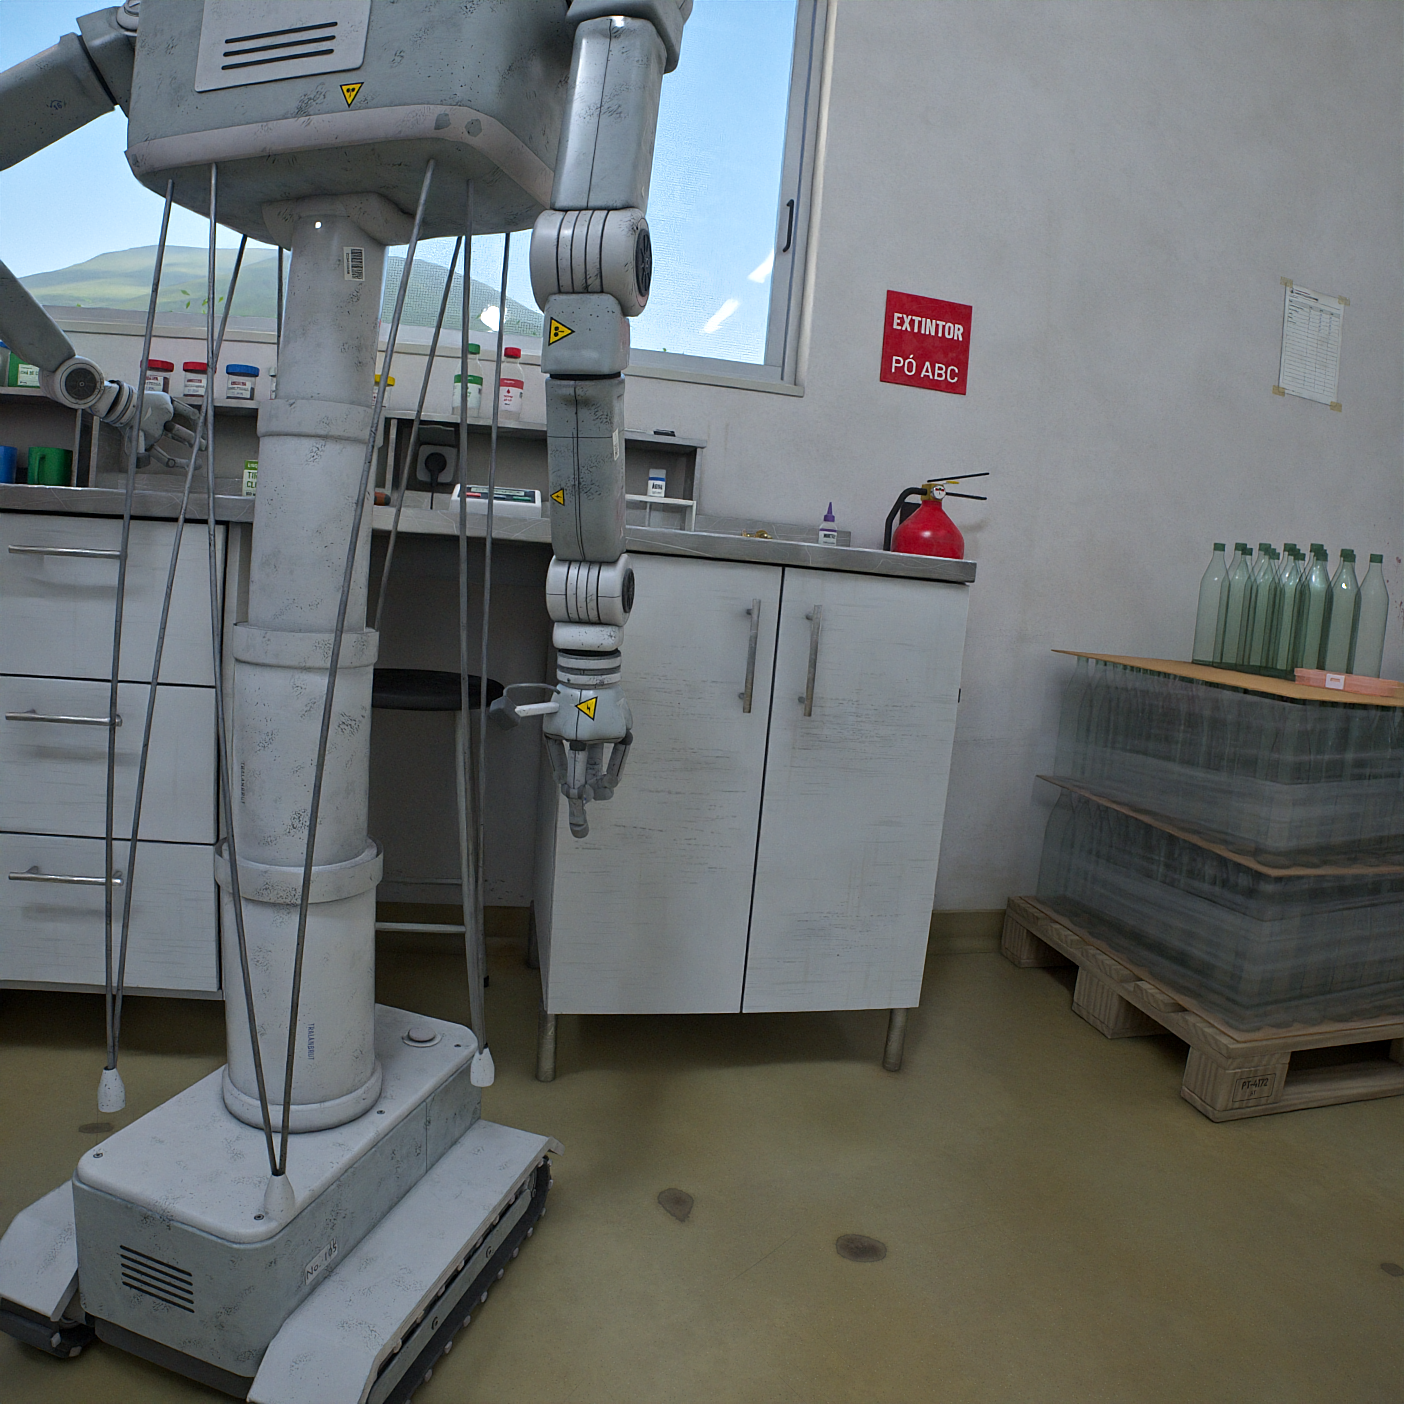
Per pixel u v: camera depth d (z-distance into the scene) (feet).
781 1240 3.880
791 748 4.954
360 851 3.172
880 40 6.569
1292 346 7.645
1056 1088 5.356
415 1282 2.850
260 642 2.880
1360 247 7.713
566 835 4.754
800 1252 3.808
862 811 5.083
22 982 4.285
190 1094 3.140
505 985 6.178
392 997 5.799
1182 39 7.100
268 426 2.864
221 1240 2.504
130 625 4.175
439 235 3.189
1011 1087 5.351
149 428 3.978
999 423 7.130
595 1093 4.965
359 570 3.053
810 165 6.842
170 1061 4.667
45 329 3.473
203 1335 2.556
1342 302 7.717
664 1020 5.917
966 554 7.194
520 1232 3.708
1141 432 7.410
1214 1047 5.067
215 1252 2.508
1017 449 7.187
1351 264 7.710
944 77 6.709
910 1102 5.130
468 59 2.431
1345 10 7.412
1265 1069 5.022
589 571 2.815
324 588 2.947
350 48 2.461
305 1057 3.024
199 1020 5.143
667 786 4.836
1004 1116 5.022
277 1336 2.569
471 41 2.426
